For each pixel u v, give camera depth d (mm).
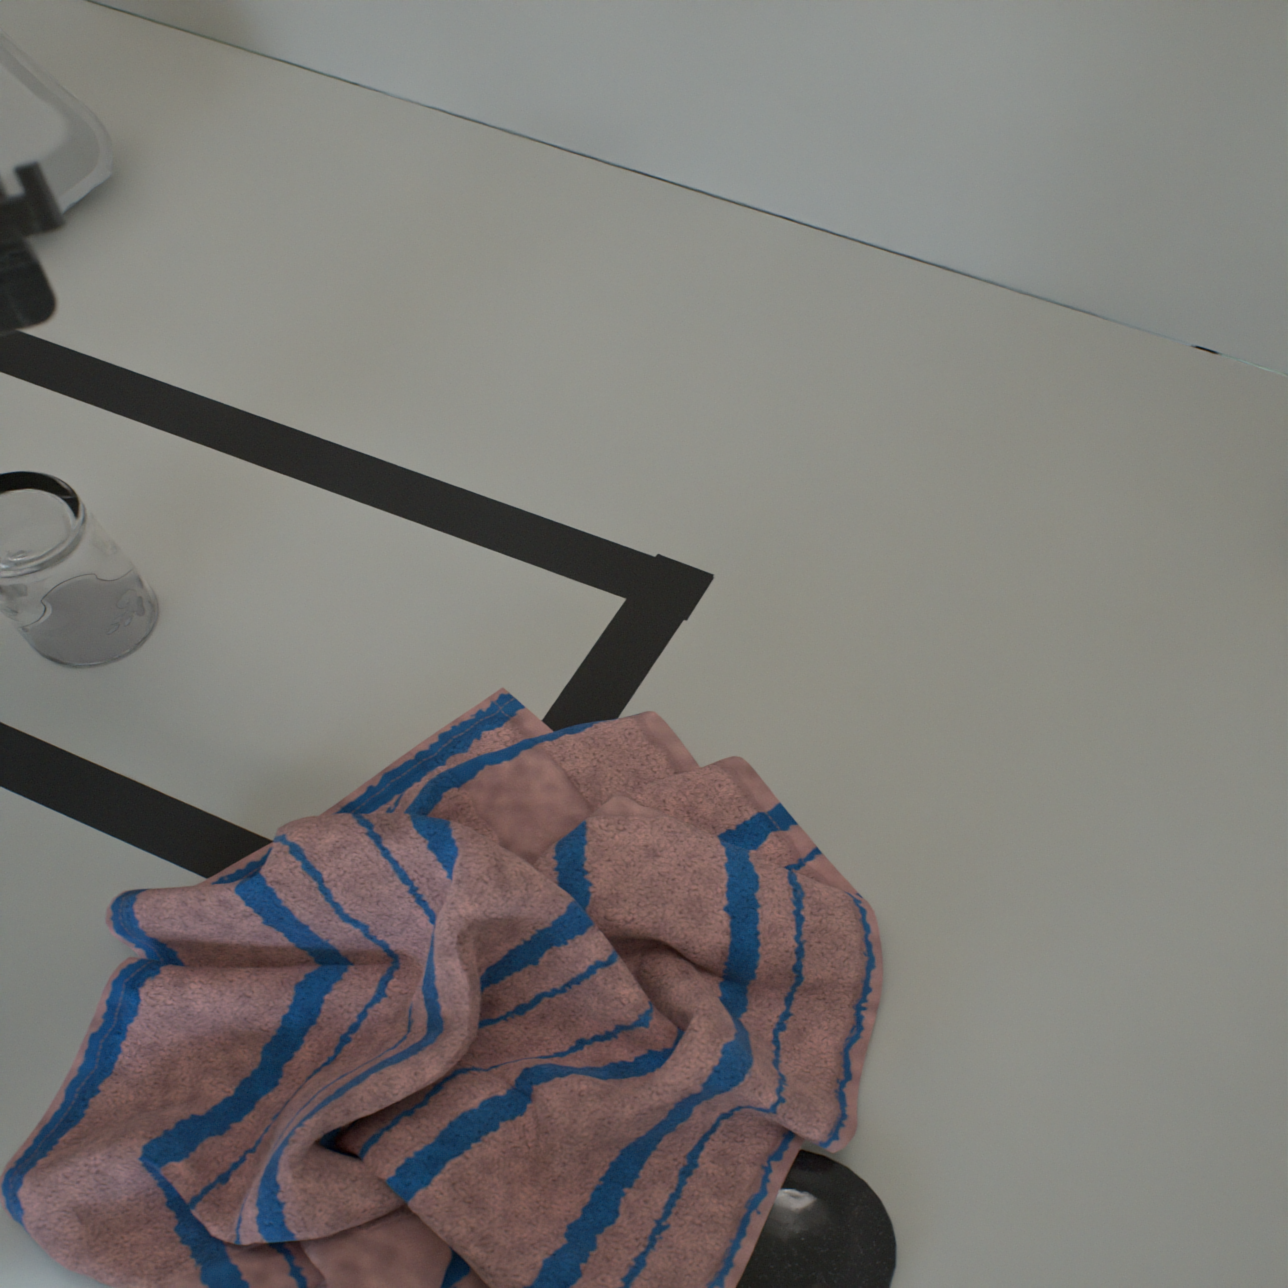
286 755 716
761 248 850
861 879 684
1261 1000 657
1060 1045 649
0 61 795
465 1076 621
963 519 769
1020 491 776
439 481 783
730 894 647
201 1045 648
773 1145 621
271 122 900
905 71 733
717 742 715
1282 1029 651
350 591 755
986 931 672
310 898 630
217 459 792
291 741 719
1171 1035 651
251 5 889
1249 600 745
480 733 715
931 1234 616
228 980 639
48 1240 600
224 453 793
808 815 698
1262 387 803
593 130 862
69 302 840
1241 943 668
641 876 644
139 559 765
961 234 814
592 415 801
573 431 796
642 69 804
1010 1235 615
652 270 844
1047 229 785
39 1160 620
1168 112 691
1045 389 804
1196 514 768
